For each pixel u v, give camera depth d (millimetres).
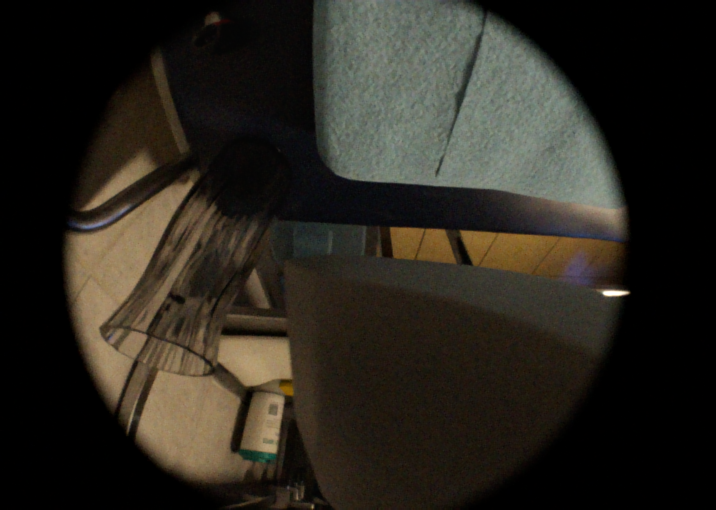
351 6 105
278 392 725
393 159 163
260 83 201
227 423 623
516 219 293
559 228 300
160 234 380
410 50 117
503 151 153
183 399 439
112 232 286
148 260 356
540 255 1453
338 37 115
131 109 288
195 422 474
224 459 590
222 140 240
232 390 635
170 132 380
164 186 272
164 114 358
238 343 406
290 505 642
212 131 233
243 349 411
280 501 643
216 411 567
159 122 350
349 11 106
